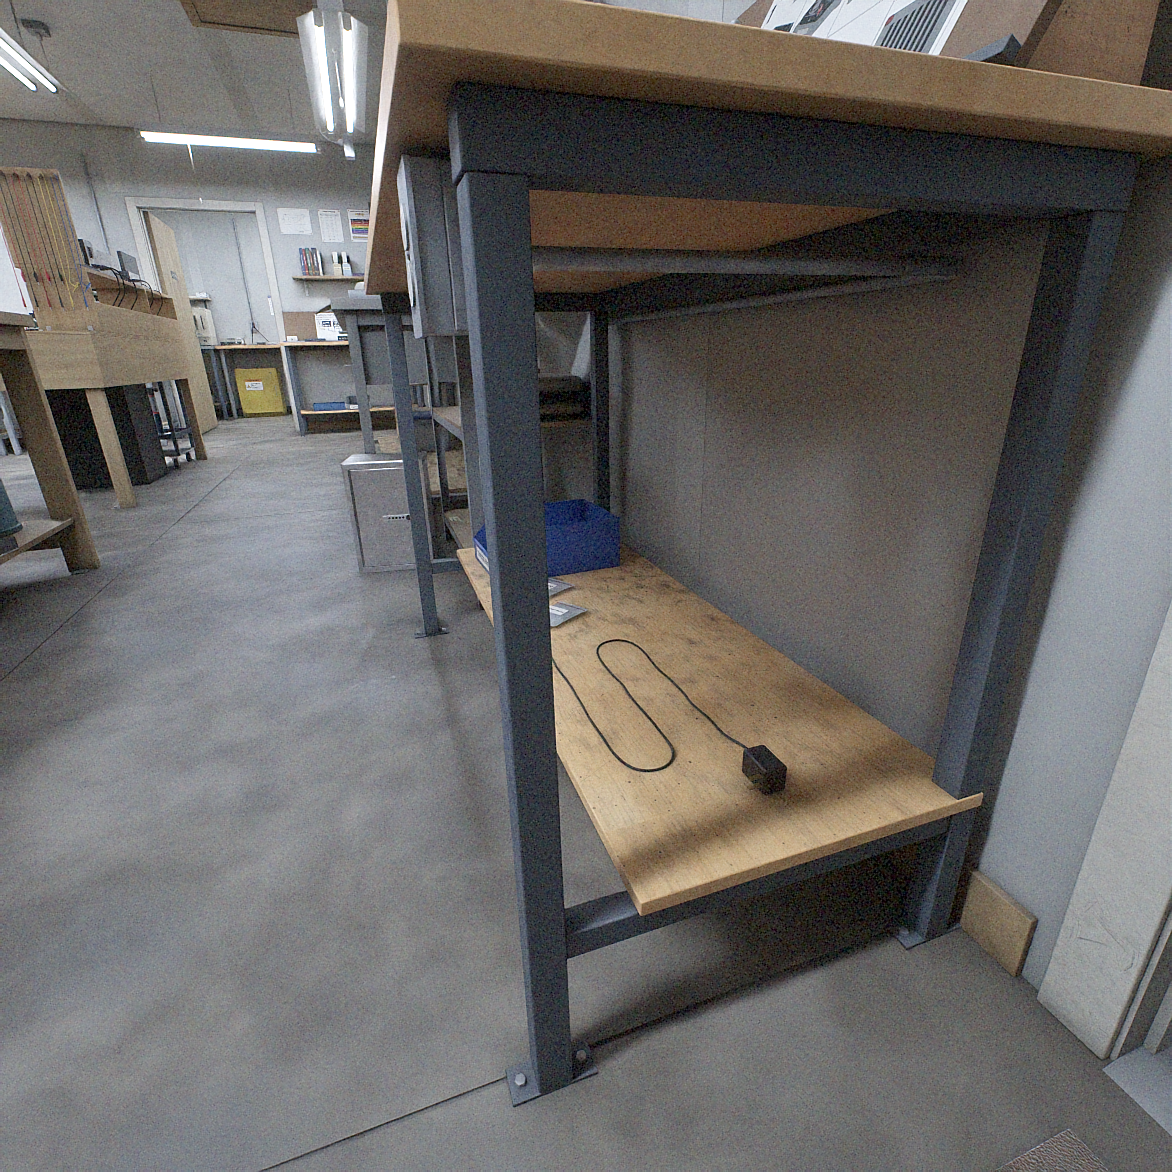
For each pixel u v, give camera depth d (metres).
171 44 3.942
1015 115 0.397
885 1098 0.607
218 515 3.002
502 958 0.759
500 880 0.871
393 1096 0.620
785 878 0.635
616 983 0.725
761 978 0.727
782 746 0.786
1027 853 0.693
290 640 1.638
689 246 0.856
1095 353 0.560
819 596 0.969
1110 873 0.599
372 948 0.776
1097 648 0.593
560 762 1.119
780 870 0.620
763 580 1.108
